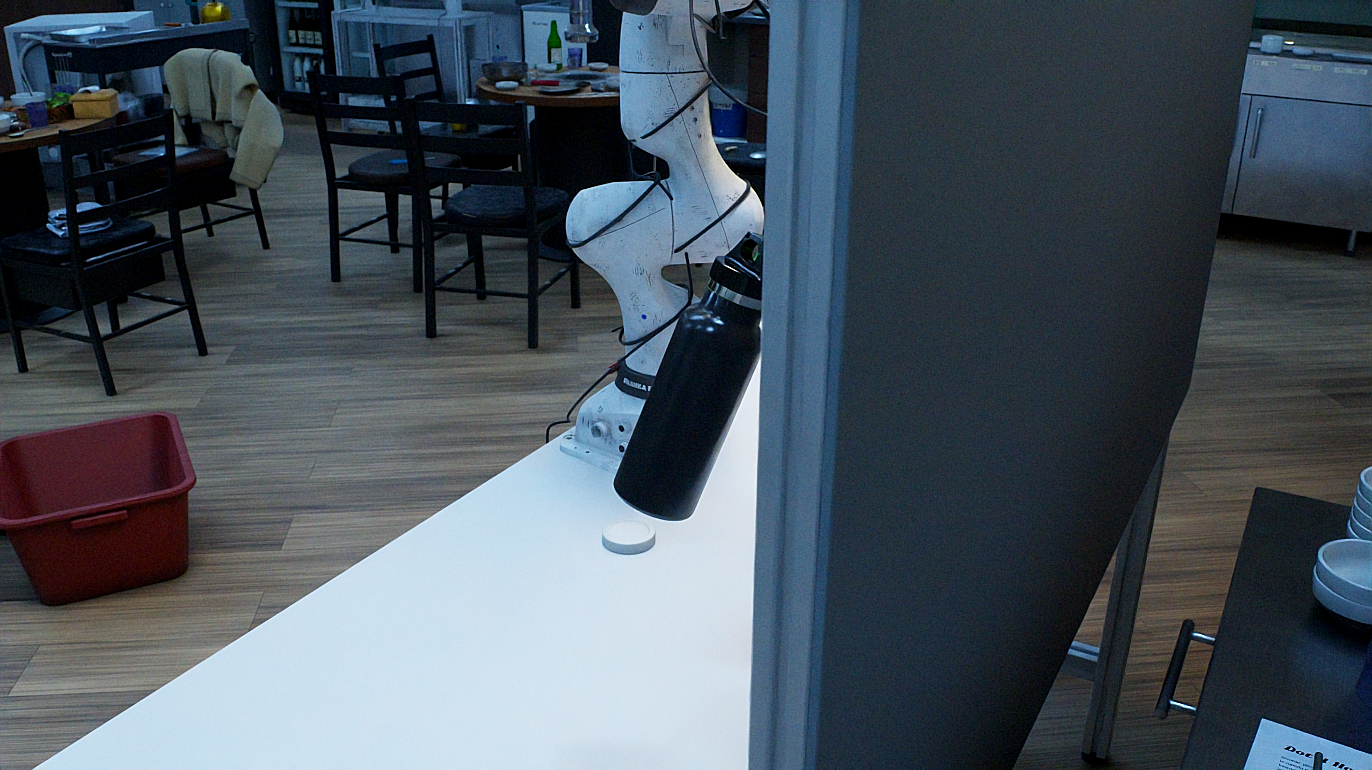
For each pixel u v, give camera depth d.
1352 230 5.161
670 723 1.126
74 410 3.614
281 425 3.519
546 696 1.163
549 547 1.427
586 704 1.152
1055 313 0.810
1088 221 0.850
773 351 0.476
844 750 0.575
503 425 3.524
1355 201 5.066
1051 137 0.697
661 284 1.520
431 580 1.358
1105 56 0.791
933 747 0.751
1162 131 1.085
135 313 4.448
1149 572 2.768
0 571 2.750
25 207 4.232
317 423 3.533
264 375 3.879
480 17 6.892
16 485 2.830
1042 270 0.746
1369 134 4.950
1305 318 4.431
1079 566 1.171
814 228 0.448
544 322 4.355
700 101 1.448
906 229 0.498
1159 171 1.117
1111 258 0.969
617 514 1.503
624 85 1.447
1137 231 1.066
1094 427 1.071
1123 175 0.943
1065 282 0.819
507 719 1.130
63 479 2.914
